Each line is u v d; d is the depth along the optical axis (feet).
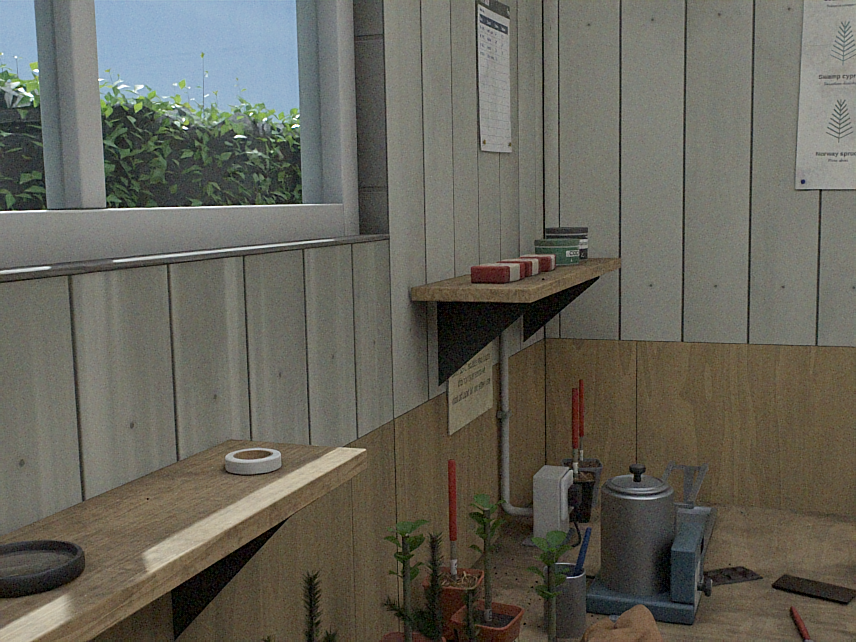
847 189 7.173
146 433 3.248
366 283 4.822
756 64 7.285
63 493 2.891
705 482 7.769
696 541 5.548
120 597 2.252
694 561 5.415
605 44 7.640
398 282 5.201
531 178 7.597
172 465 3.322
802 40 7.148
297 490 3.023
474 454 6.449
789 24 7.177
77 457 2.943
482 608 5.036
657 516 5.543
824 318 7.329
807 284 7.342
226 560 3.274
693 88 7.456
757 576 6.073
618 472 8.001
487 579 4.841
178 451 3.422
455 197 5.990
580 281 6.187
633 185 7.692
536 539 4.287
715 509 7.232
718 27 7.345
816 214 7.264
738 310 7.532
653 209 7.661
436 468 5.794
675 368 7.745
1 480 2.667
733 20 7.303
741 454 7.649
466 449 6.295
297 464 3.303
